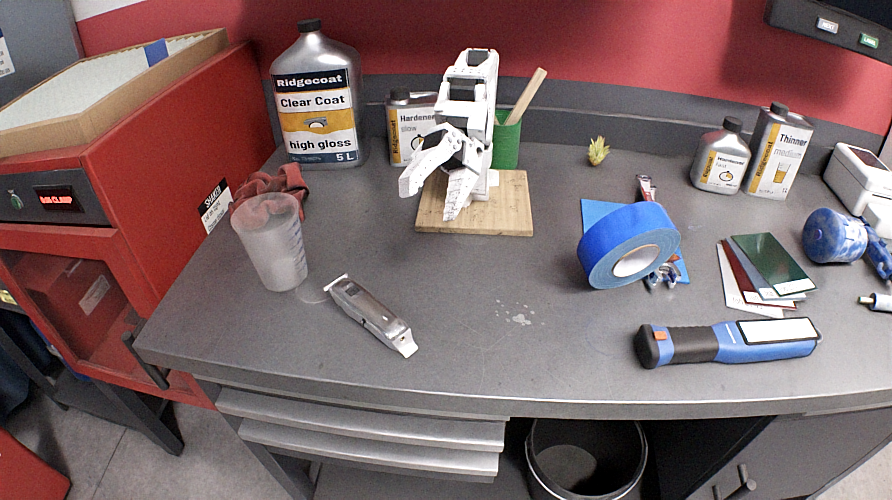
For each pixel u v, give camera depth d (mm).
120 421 1258
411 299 594
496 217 707
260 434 693
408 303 588
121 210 546
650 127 867
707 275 609
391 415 621
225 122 799
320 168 857
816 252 607
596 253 521
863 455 658
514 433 1202
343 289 563
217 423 1395
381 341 540
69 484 1112
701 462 755
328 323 564
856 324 508
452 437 592
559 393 476
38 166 486
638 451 908
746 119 835
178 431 1358
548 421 1053
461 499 1058
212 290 612
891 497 940
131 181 561
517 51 832
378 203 769
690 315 552
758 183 756
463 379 496
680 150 889
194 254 677
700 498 789
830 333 502
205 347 531
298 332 552
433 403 498
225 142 809
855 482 1035
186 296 603
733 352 465
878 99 710
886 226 644
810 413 477
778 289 562
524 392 480
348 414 622
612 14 751
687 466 812
